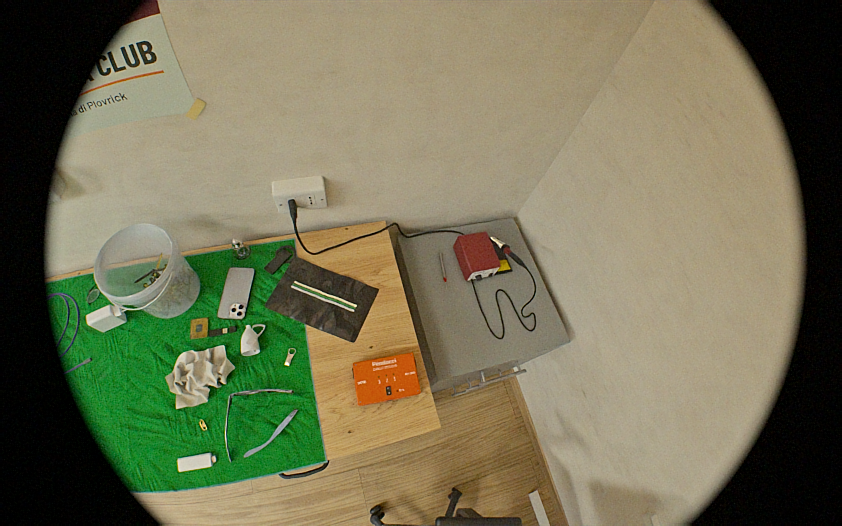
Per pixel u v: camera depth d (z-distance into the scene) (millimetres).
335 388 788
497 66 679
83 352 707
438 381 933
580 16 610
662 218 715
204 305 829
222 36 476
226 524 1135
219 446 682
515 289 1109
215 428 698
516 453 1448
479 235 1099
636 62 691
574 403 1146
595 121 851
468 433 1464
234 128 635
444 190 1032
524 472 1412
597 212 909
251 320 832
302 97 622
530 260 1176
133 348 744
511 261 1161
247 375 767
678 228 680
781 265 478
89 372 689
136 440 647
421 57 617
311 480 1278
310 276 914
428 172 933
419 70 641
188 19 433
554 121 881
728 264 583
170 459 646
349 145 766
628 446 907
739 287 566
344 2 489
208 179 728
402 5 519
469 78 689
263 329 814
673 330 728
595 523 1086
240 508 1178
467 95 729
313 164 787
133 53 438
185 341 777
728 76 504
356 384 761
